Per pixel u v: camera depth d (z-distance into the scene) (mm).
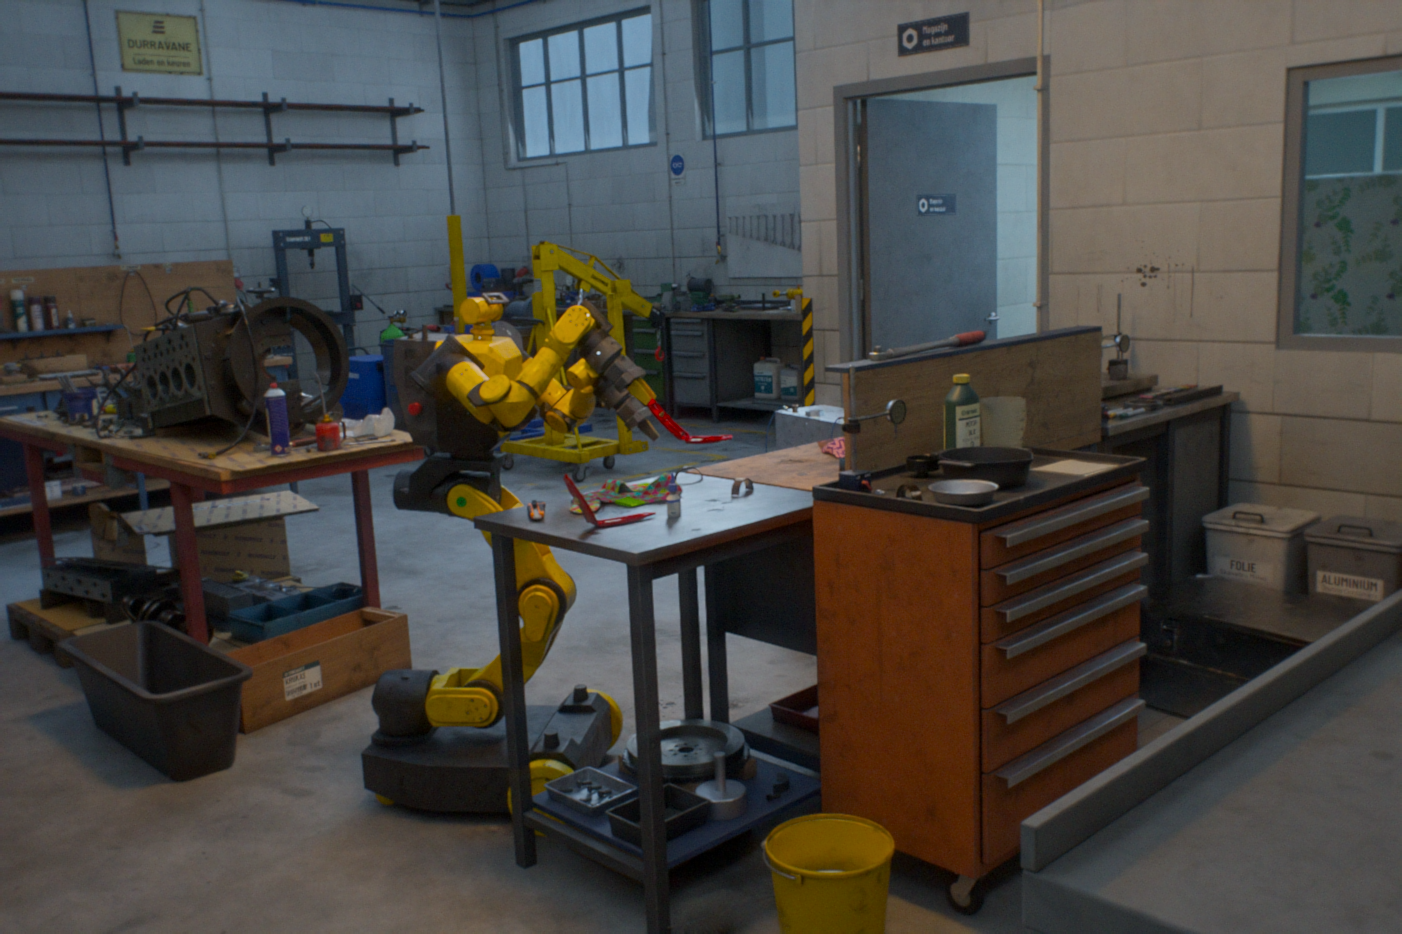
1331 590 4208
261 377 4603
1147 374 4832
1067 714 3025
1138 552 3163
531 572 3549
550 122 12727
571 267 8565
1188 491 4532
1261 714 501
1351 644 561
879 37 5568
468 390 3126
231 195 11699
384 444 4439
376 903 3132
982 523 2733
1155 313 4868
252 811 3677
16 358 7732
